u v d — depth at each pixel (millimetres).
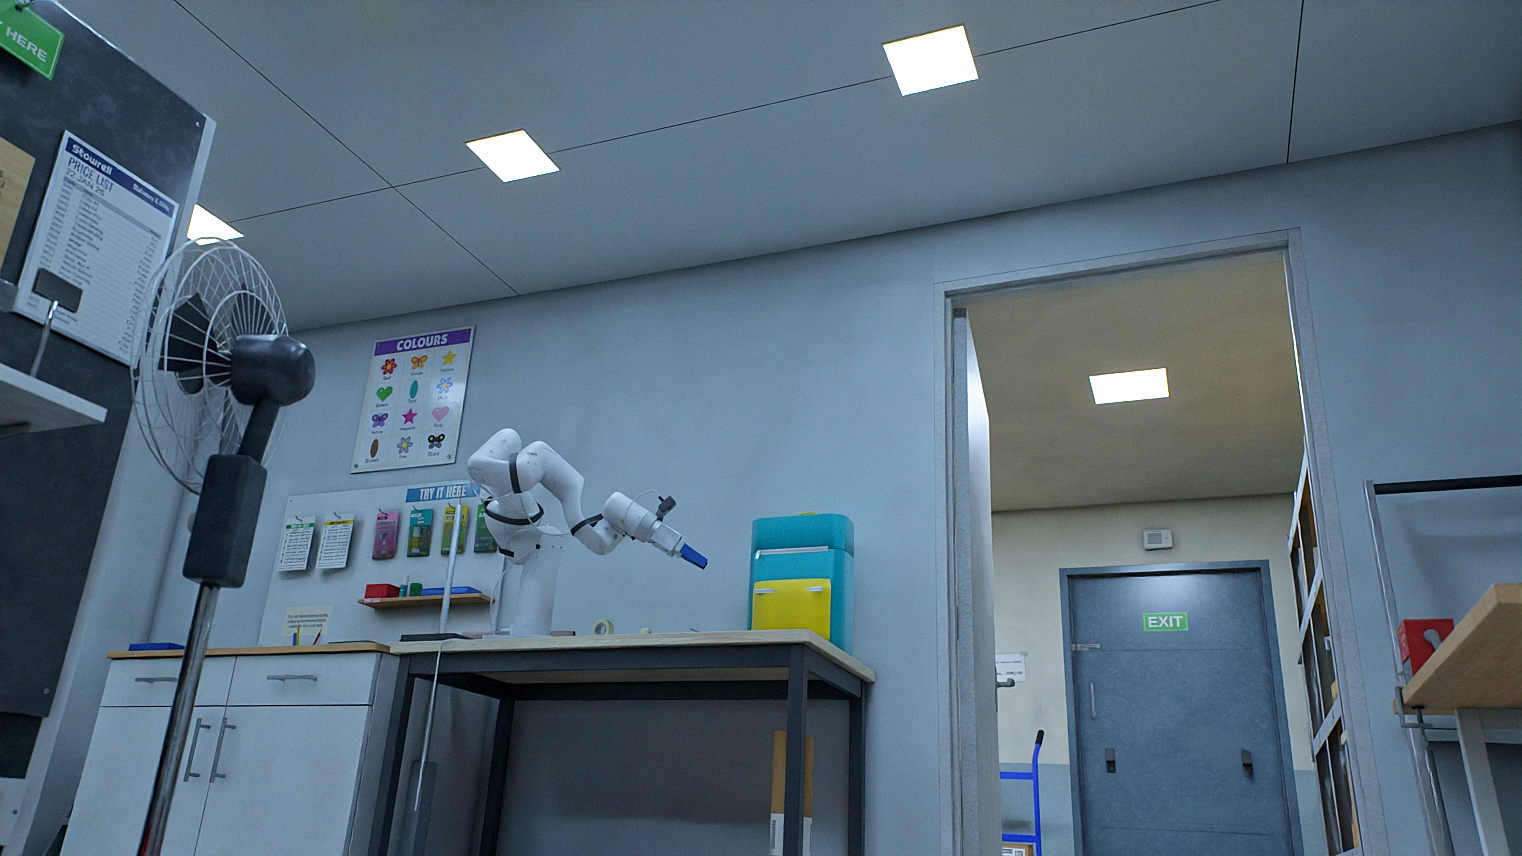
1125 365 4497
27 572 1607
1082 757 5805
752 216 3339
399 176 3254
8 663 1573
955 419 3204
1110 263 3070
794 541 2904
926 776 2792
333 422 4031
